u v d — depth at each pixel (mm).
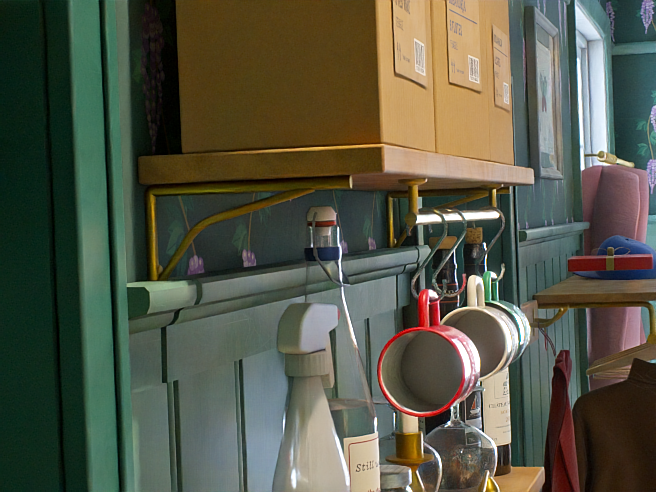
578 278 4216
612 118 5897
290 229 1598
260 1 1164
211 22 1174
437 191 2016
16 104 1034
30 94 1031
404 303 2084
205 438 1323
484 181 1615
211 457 1336
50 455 1034
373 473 1299
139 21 1204
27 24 1030
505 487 1867
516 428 3065
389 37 1180
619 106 6085
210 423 1337
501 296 3062
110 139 1073
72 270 1030
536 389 3534
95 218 1053
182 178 1174
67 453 1035
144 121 1207
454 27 1491
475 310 1728
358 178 1269
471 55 1561
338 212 1797
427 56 1364
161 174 1178
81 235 1031
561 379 3140
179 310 1200
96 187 1057
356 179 1301
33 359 1035
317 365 1204
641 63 6058
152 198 1193
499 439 1945
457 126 1497
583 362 4536
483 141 1615
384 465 1550
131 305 1091
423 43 1333
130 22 1186
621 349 4527
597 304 3481
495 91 1718
